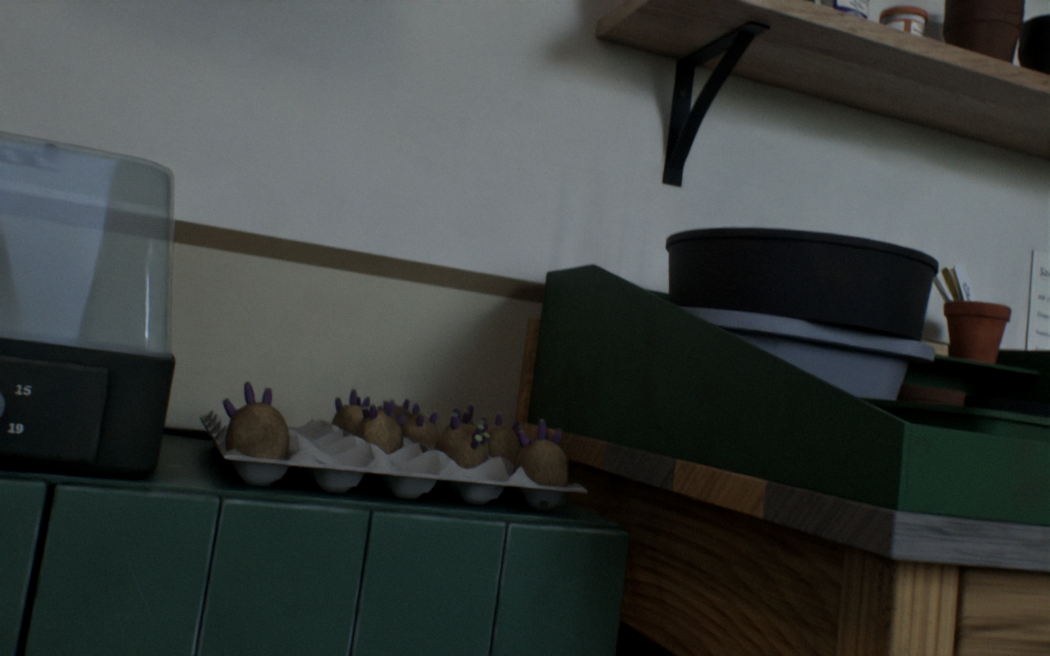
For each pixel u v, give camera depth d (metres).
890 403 0.596
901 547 0.491
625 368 0.819
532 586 0.643
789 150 1.191
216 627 0.573
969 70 1.053
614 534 0.666
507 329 1.048
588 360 0.893
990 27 1.142
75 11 0.920
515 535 0.641
